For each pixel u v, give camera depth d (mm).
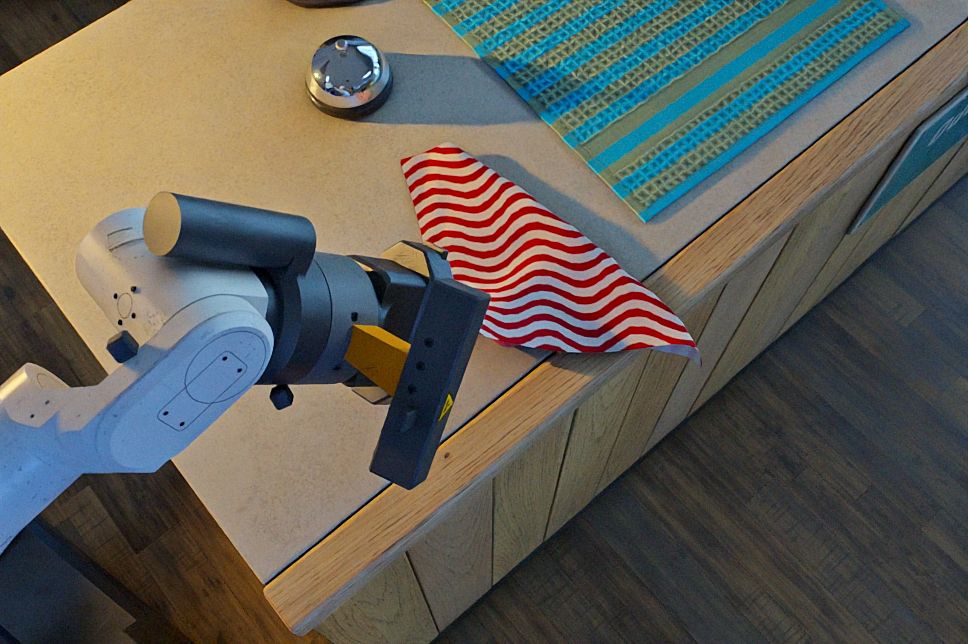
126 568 1609
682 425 1690
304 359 564
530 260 824
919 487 1651
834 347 1764
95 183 874
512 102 907
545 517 1335
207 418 516
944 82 908
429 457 561
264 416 772
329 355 577
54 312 1823
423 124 897
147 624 1389
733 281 1010
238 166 880
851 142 880
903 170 1194
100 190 871
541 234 831
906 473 1658
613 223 846
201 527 1637
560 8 954
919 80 910
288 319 549
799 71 914
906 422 1699
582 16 948
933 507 1631
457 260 830
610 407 1053
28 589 1409
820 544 1607
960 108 1146
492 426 765
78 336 1800
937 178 1567
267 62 933
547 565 1599
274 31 950
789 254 1117
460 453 755
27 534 1445
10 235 851
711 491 1650
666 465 1671
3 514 493
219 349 491
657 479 1661
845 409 1711
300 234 546
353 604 886
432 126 896
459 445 758
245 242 516
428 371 541
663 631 1550
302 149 887
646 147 878
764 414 1710
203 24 956
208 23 956
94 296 534
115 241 526
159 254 492
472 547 1104
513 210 843
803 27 938
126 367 480
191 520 1643
